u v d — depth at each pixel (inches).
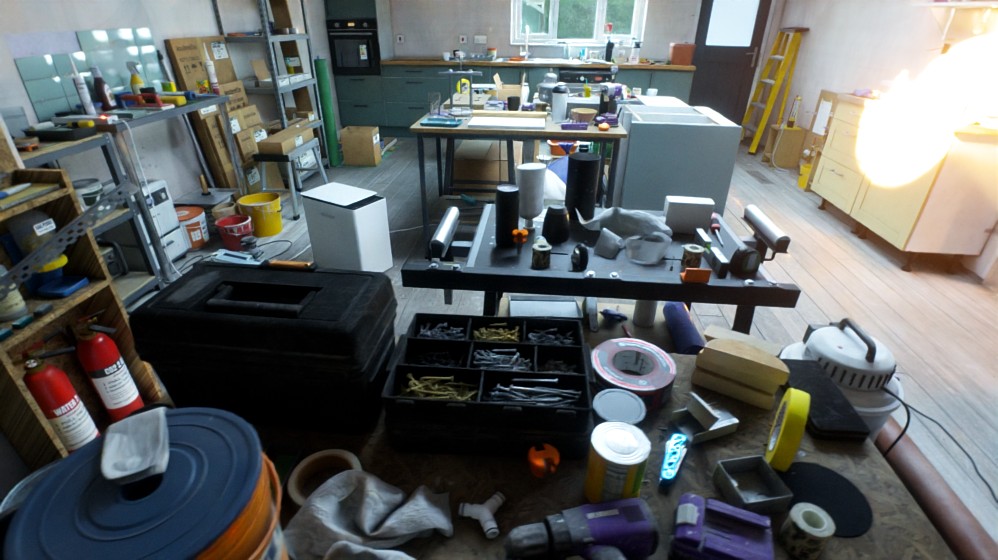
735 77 229.31
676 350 59.34
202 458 16.95
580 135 100.19
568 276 45.82
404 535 23.59
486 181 143.63
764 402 32.24
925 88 125.83
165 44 121.82
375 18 229.67
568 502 26.10
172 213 113.06
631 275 46.07
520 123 103.82
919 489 57.84
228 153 139.26
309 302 28.99
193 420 18.60
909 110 111.34
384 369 31.37
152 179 109.87
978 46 112.63
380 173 184.51
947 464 64.53
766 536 22.77
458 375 29.67
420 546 23.84
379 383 30.57
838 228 139.84
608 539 21.98
